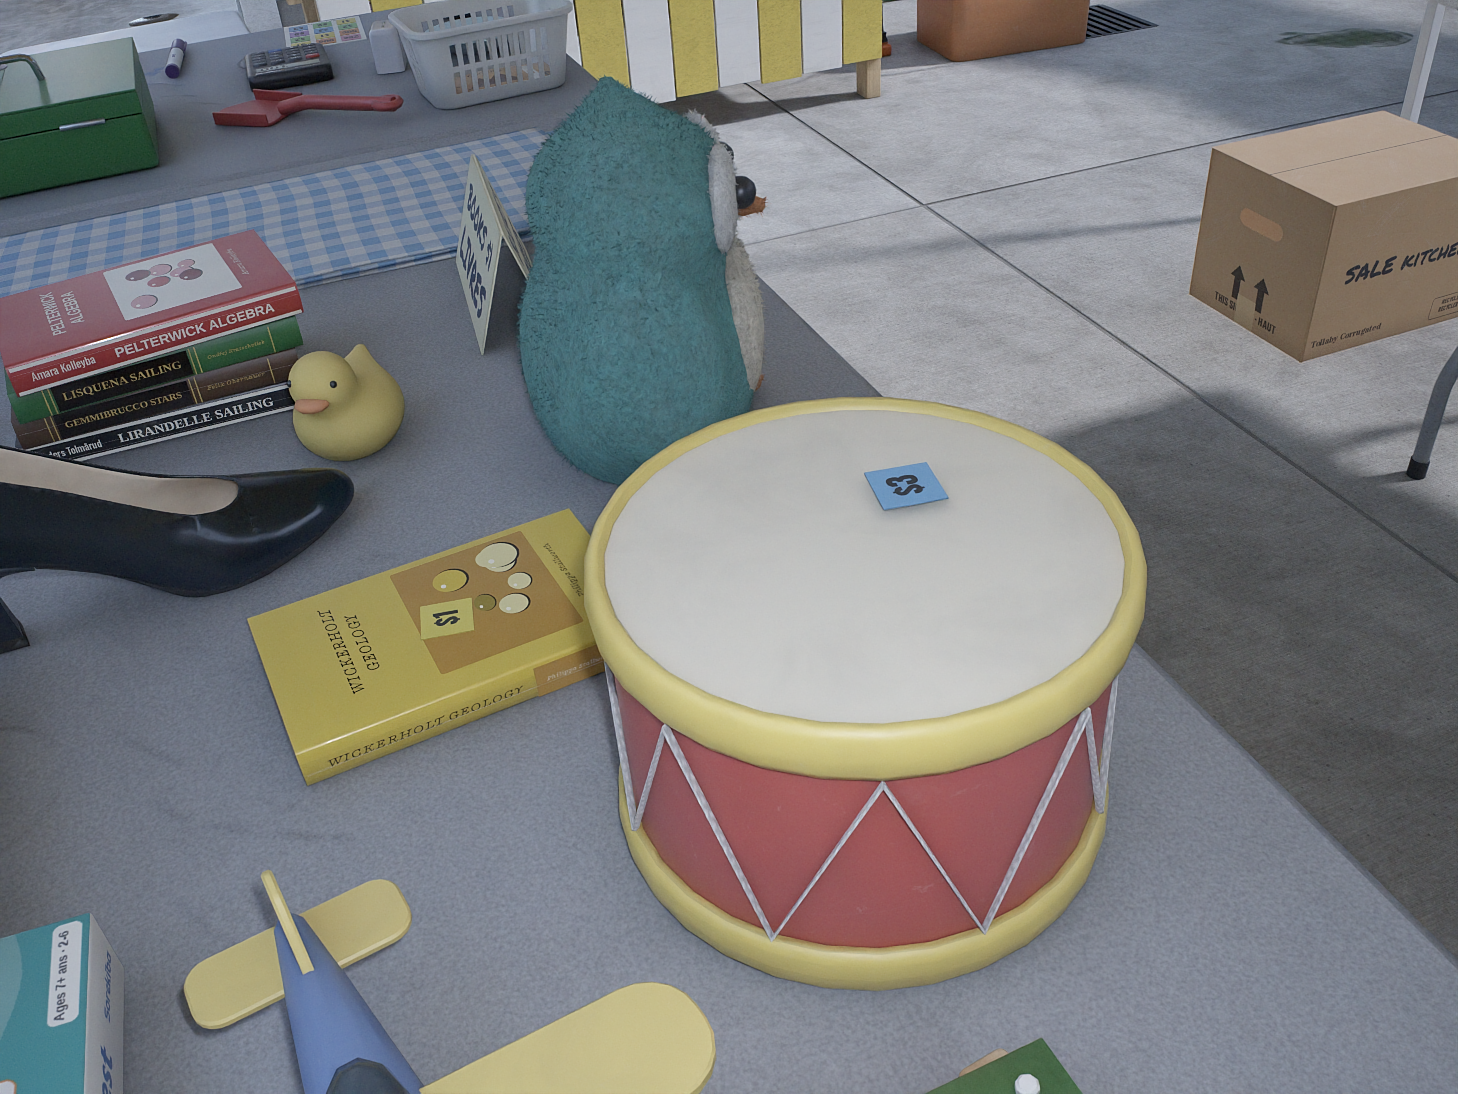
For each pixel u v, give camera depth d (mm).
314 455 811
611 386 685
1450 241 2252
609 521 496
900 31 4093
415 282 1011
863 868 442
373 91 1496
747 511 499
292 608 651
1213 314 2442
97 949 469
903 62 3826
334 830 559
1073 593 448
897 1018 470
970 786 423
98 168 1304
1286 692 1622
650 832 511
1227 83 3520
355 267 1028
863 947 468
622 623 449
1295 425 2116
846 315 2524
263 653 624
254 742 606
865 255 2742
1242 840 525
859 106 3524
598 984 489
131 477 693
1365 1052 446
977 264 2675
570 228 663
